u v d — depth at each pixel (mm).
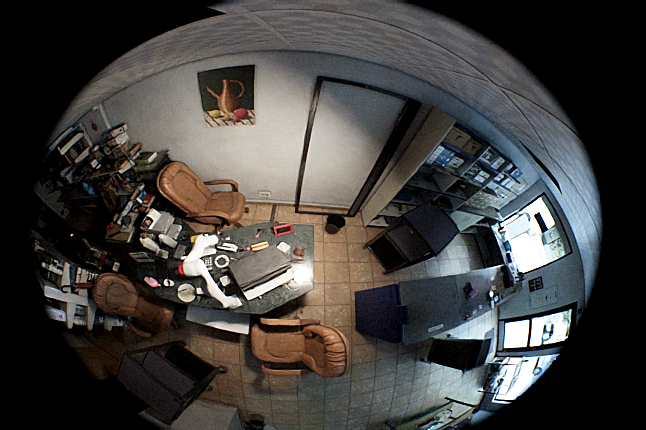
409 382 1279
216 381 1070
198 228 2201
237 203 2002
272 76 828
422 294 1233
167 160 1460
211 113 1076
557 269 806
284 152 1674
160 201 1661
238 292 1226
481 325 1823
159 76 481
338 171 1964
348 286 2094
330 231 2394
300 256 1460
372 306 1533
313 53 628
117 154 955
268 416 819
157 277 1106
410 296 1214
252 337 1242
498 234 2370
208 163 1719
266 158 1743
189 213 1656
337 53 585
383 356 1571
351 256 2335
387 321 1211
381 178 2050
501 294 1293
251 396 1028
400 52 239
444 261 2513
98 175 917
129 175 1418
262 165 1844
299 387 1227
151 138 1148
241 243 1462
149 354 679
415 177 1689
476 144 988
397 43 161
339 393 1200
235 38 196
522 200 1834
